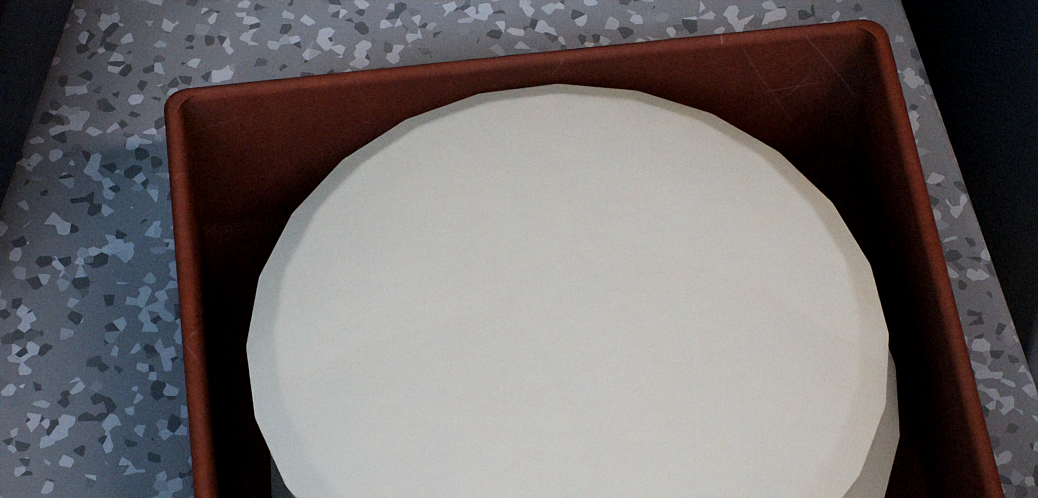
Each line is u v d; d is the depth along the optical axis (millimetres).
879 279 510
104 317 513
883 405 453
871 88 500
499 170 469
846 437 447
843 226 471
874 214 509
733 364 449
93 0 551
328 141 502
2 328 511
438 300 455
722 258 459
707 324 453
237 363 503
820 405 448
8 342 510
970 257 519
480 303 455
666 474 439
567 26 548
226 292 511
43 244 521
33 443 499
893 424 469
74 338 510
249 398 499
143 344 509
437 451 441
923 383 483
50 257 519
